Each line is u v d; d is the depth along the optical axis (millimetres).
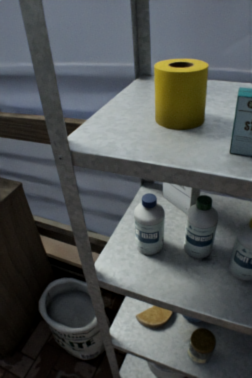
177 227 788
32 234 1440
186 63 472
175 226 792
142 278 666
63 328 1194
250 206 825
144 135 478
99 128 515
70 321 1335
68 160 472
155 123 511
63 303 1411
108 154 438
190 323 928
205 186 392
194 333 797
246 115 367
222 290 615
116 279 670
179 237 758
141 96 630
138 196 914
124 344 893
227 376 779
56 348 1479
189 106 457
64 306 1399
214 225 632
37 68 391
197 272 663
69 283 1427
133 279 666
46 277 1629
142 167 420
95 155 445
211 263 679
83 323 1319
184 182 403
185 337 891
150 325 917
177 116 470
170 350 862
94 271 649
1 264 1259
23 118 1141
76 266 1750
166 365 827
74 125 1050
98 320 814
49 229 1555
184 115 466
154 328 928
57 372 1376
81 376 1349
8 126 1208
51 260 1846
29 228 1408
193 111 464
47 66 382
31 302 1528
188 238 673
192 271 666
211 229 632
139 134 482
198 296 611
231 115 514
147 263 700
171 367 821
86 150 454
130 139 471
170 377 1075
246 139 386
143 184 962
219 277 644
